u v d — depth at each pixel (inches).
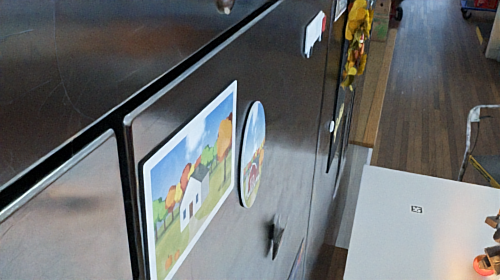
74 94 7.79
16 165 6.81
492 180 98.82
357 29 43.27
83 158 8.34
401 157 155.49
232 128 16.02
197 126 12.97
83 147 8.45
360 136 102.91
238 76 15.95
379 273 62.10
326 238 67.06
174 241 12.80
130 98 9.55
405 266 63.41
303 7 24.29
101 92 8.51
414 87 210.69
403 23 309.88
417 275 62.01
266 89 19.88
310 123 33.51
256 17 17.05
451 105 194.46
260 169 20.62
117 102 9.07
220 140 15.04
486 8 318.14
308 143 34.25
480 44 273.37
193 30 11.85
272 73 20.40
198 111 13.05
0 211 6.78
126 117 9.65
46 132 7.30
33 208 7.31
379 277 61.46
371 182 81.17
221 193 16.09
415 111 188.01
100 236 9.31
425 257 65.09
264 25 17.93
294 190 31.76
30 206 7.24
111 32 8.49
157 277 12.12
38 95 6.99
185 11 11.23
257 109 18.42
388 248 66.46
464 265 63.96
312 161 38.09
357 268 62.77
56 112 7.44
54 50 7.16
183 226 13.25
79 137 8.71
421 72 228.23
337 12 36.51
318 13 28.90
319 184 46.05
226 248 18.17
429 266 63.57
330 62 38.27
